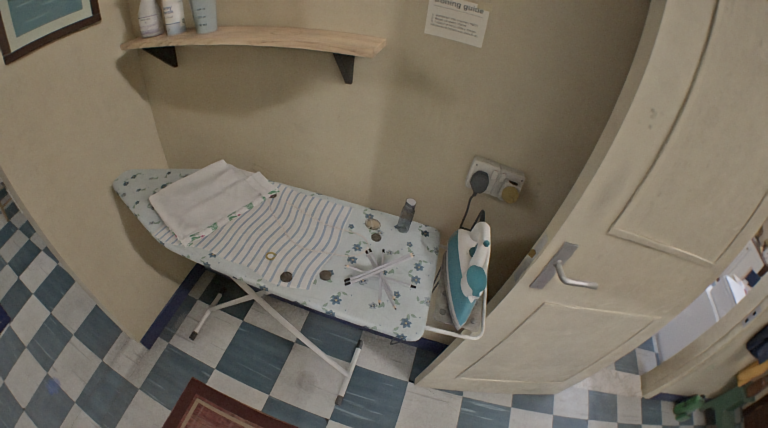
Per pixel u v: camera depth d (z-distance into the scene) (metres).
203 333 1.486
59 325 1.408
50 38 0.515
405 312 0.637
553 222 0.527
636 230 0.431
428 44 0.568
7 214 2.054
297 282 0.684
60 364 1.246
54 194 0.733
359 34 0.602
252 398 1.273
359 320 0.627
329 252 0.745
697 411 0.750
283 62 0.730
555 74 0.477
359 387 1.324
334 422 1.209
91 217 0.907
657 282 0.499
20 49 0.445
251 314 1.579
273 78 0.775
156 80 0.915
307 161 0.938
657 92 0.245
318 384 1.334
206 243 0.754
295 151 0.928
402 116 0.719
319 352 1.244
